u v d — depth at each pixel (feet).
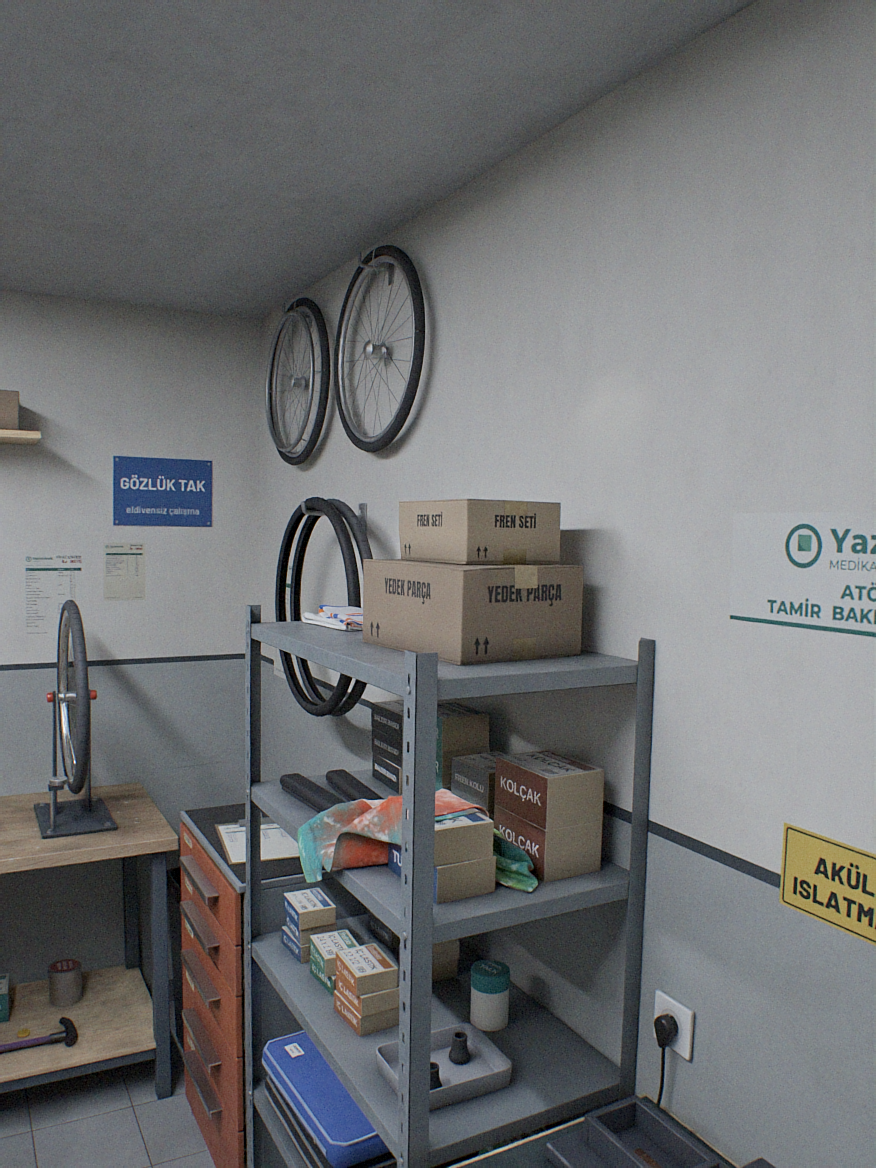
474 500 4.791
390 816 4.878
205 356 10.694
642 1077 4.939
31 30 4.450
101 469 10.201
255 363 10.997
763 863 4.184
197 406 10.688
